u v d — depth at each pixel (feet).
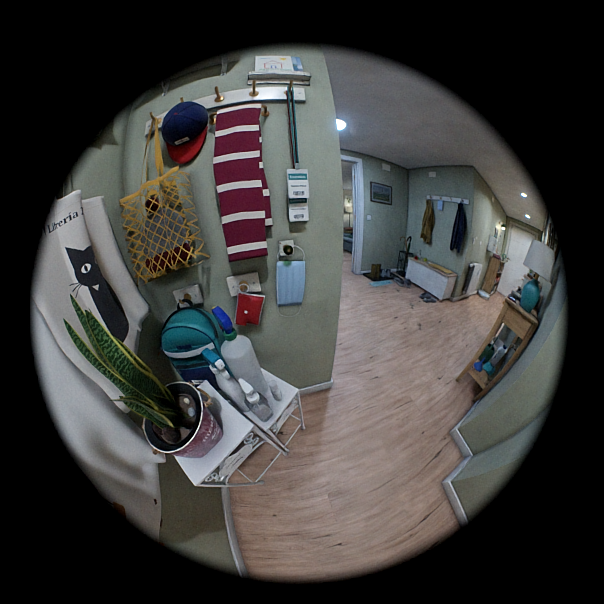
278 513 1.155
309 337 2.387
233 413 1.125
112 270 0.708
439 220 5.410
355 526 0.808
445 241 5.527
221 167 0.866
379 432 2.296
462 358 3.187
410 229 7.723
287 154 1.056
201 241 1.344
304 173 1.095
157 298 1.491
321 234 1.611
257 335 2.149
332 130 0.926
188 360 1.415
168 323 1.308
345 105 1.743
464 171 2.531
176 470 0.845
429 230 6.058
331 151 1.087
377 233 7.925
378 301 6.406
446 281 5.375
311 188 1.310
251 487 1.558
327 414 2.820
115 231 0.729
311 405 3.031
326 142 1.017
